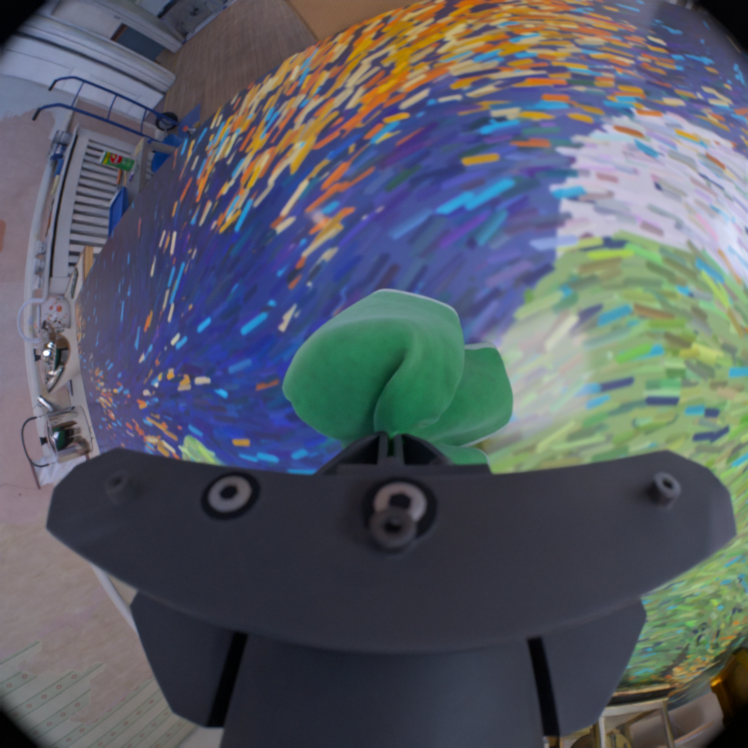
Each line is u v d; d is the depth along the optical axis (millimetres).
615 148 113
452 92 147
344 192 191
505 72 127
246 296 236
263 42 1002
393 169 175
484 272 168
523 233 154
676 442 129
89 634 495
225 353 254
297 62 182
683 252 109
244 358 246
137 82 1088
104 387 404
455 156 159
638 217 120
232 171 226
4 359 530
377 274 192
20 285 597
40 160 532
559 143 130
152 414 330
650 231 118
